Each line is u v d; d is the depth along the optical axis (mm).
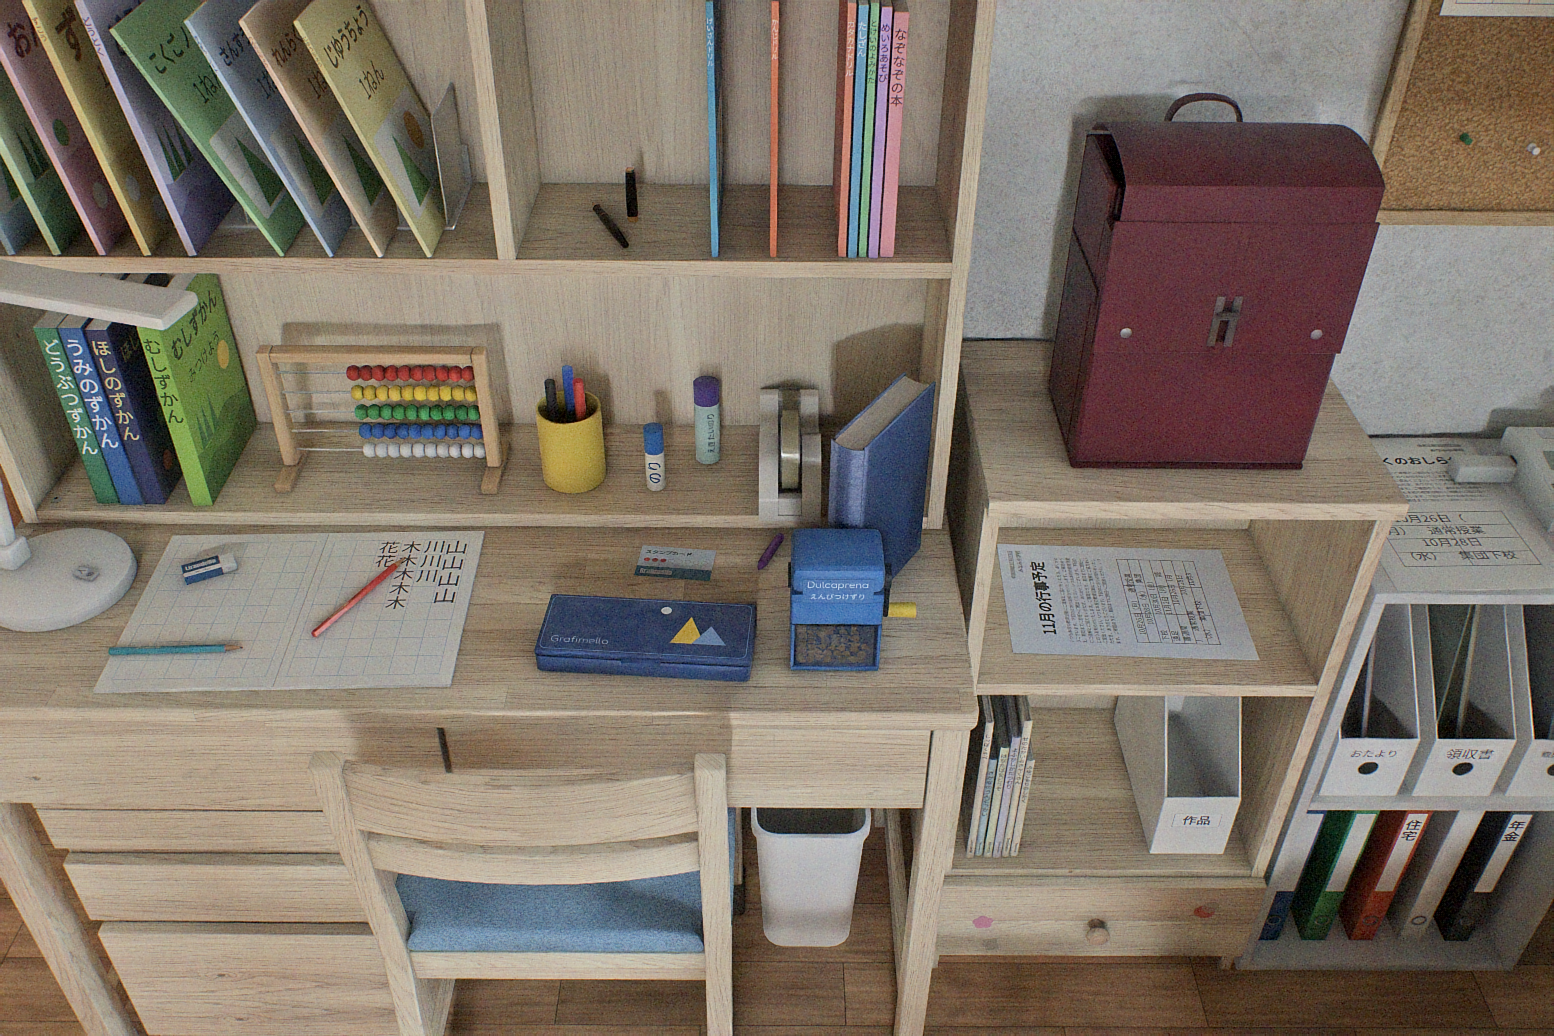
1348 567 1563
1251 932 1952
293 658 1449
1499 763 1748
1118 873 1870
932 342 1596
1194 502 1451
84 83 1329
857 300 1674
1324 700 1663
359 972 1722
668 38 1476
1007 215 1630
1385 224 1617
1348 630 1591
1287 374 1421
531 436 1762
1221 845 1877
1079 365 1458
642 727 1409
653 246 1450
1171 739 2055
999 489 1466
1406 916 2004
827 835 1854
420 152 1463
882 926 2066
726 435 1767
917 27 1469
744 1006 1956
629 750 1451
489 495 1659
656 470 1649
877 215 1403
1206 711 1956
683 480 1687
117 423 1567
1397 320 1718
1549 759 1743
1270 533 1808
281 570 1566
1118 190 1467
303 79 1353
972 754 1829
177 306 1246
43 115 1336
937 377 1545
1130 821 1933
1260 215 1304
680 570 1576
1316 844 1980
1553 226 1638
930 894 1601
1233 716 1842
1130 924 1907
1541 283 1686
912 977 1705
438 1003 1748
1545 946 2046
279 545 1602
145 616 1501
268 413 1776
